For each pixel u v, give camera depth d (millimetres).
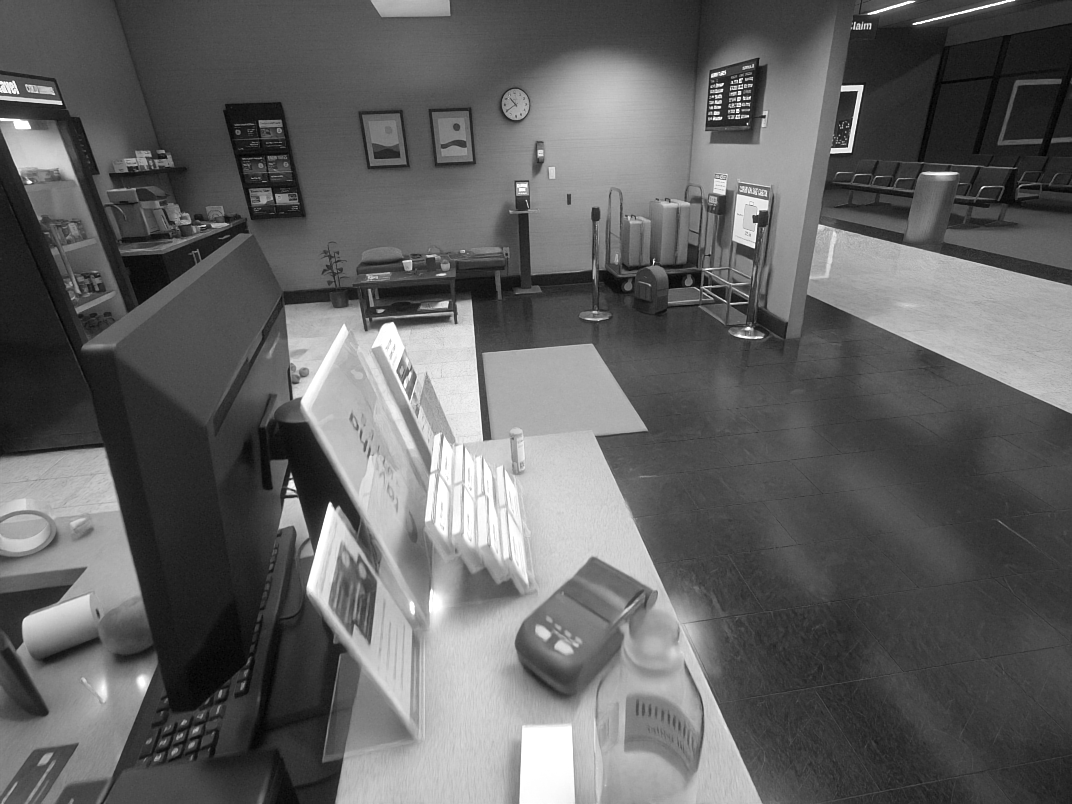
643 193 6099
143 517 442
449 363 4289
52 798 643
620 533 714
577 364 4154
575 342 4612
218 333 568
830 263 6839
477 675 534
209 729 677
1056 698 1656
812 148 3925
